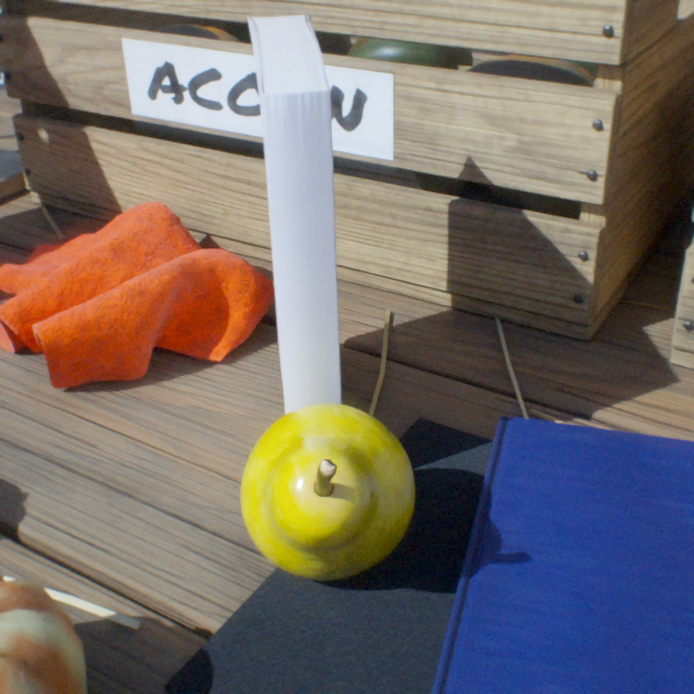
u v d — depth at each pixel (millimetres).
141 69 618
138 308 498
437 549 395
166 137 689
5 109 968
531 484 413
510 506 401
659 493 406
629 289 599
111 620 371
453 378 522
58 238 686
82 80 651
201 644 359
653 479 414
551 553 376
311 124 338
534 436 443
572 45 466
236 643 354
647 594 356
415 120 531
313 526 320
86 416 491
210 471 450
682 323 502
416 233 565
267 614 366
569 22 462
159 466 454
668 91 559
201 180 636
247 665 345
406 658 346
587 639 338
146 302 500
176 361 536
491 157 517
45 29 647
